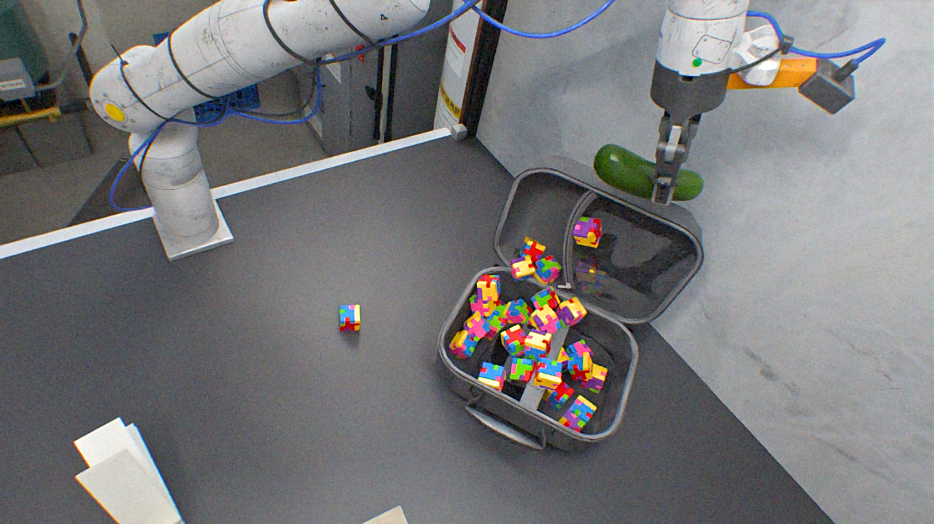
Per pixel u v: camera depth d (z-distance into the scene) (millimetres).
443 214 1057
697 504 764
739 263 766
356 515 679
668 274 753
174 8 2312
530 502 726
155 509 600
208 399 742
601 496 748
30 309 781
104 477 539
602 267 803
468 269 976
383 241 984
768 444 834
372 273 932
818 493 786
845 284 650
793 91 624
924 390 614
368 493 698
